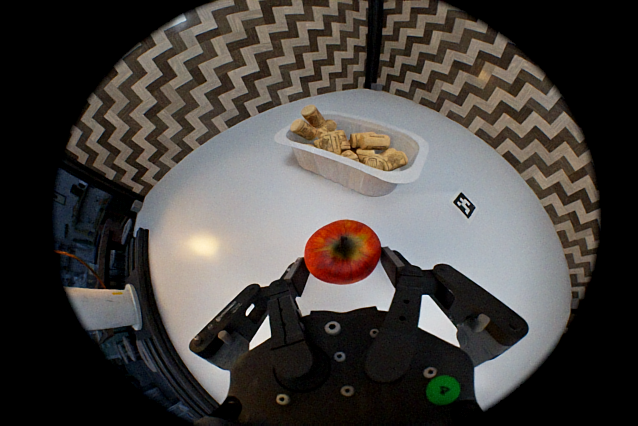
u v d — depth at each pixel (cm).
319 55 21.1
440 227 14.1
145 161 19.5
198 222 17.8
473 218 13.9
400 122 24.5
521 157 13.2
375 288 12.3
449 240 13.3
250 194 18.7
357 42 17.6
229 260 14.8
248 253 15.0
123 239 45.4
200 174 23.4
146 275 13.1
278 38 11.6
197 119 23.1
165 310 11.1
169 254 15.8
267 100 31.0
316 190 17.8
